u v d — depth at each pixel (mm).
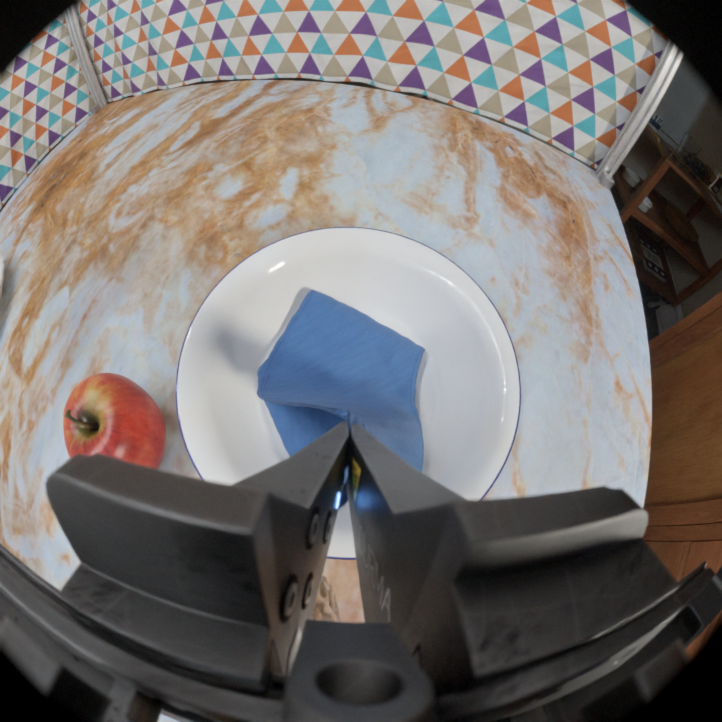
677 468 497
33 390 183
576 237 261
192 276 223
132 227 242
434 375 200
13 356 192
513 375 161
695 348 524
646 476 180
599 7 90
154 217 246
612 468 183
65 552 142
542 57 217
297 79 1208
